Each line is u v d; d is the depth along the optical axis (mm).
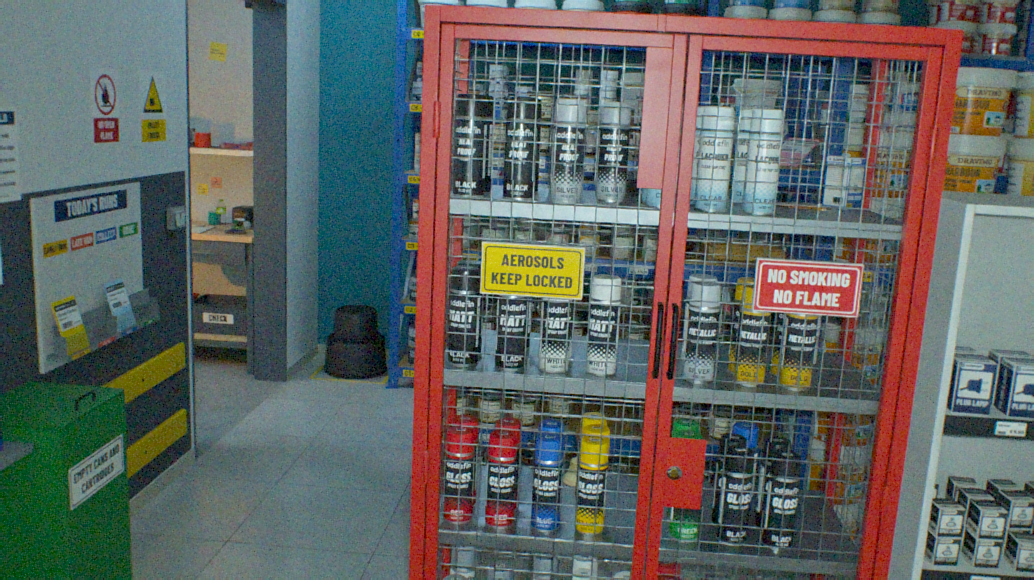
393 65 6003
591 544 1948
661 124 1731
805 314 1796
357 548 3656
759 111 1794
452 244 2191
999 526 1896
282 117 5431
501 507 1981
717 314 1881
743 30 1685
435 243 1808
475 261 2012
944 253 1837
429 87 1749
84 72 3249
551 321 1902
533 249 1799
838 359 2155
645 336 3802
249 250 5717
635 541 1896
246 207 6102
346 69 6031
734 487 1941
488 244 1804
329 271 6304
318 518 3900
